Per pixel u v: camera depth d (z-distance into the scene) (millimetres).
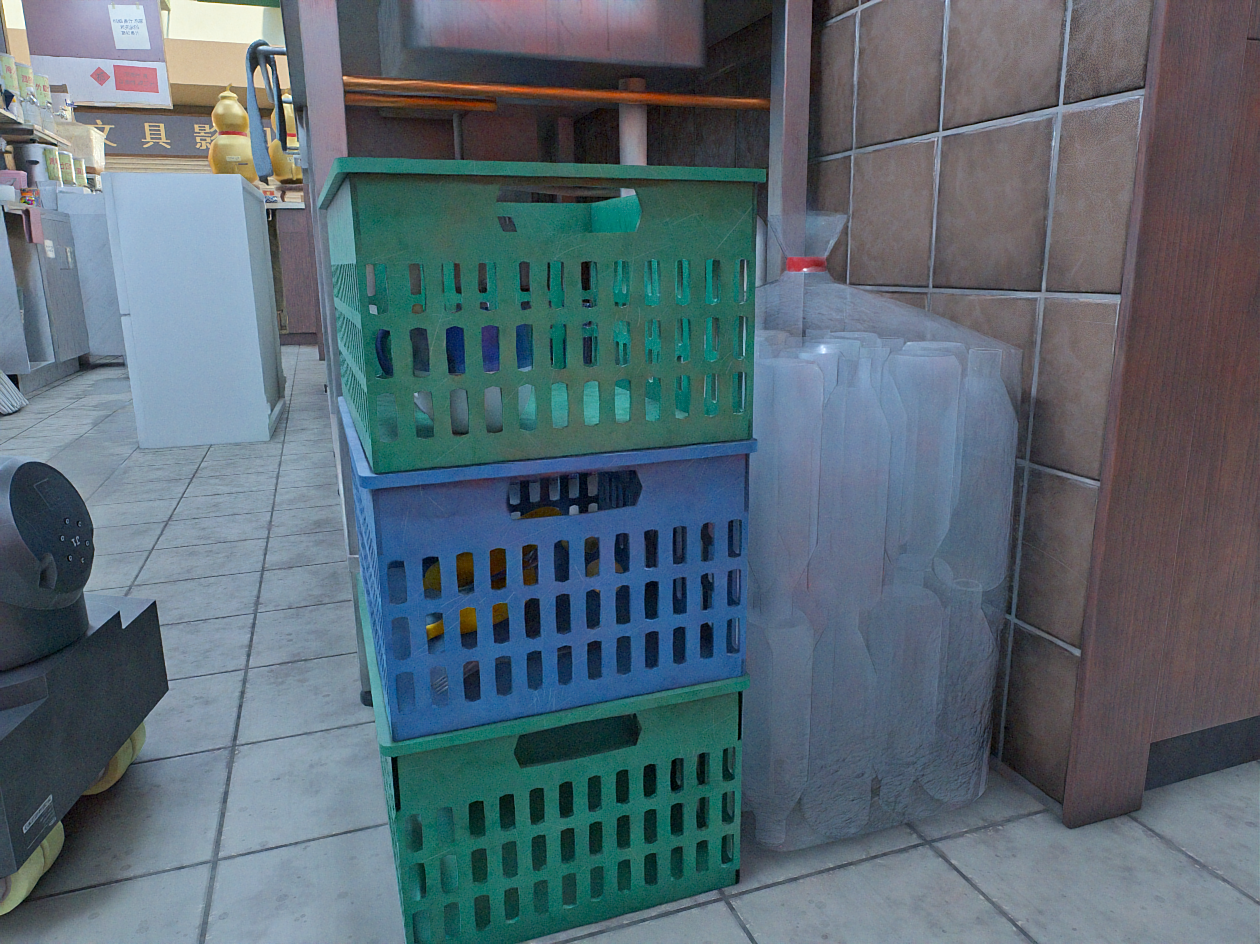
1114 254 704
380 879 745
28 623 722
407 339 543
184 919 702
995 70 806
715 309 614
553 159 2254
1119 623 761
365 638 769
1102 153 707
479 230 545
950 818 817
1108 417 718
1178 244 692
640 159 1077
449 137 1933
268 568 1517
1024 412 810
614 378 598
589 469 607
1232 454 781
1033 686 830
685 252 597
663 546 640
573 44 972
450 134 1933
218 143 5625
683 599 787
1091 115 713
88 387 3862
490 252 550
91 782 776
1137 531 745
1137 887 725
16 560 698
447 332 618
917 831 799
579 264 572
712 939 675
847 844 783
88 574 775
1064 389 764
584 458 597
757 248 1156
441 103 1058
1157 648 785
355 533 987
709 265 677
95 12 5559
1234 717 862
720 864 722
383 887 736
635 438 613
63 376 4237
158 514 1858
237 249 2496
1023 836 790
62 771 730
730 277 613
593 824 808
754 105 1088
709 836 712
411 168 517
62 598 743
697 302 608
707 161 1397
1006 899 713
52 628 741
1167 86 655
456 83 967
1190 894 716
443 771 621
